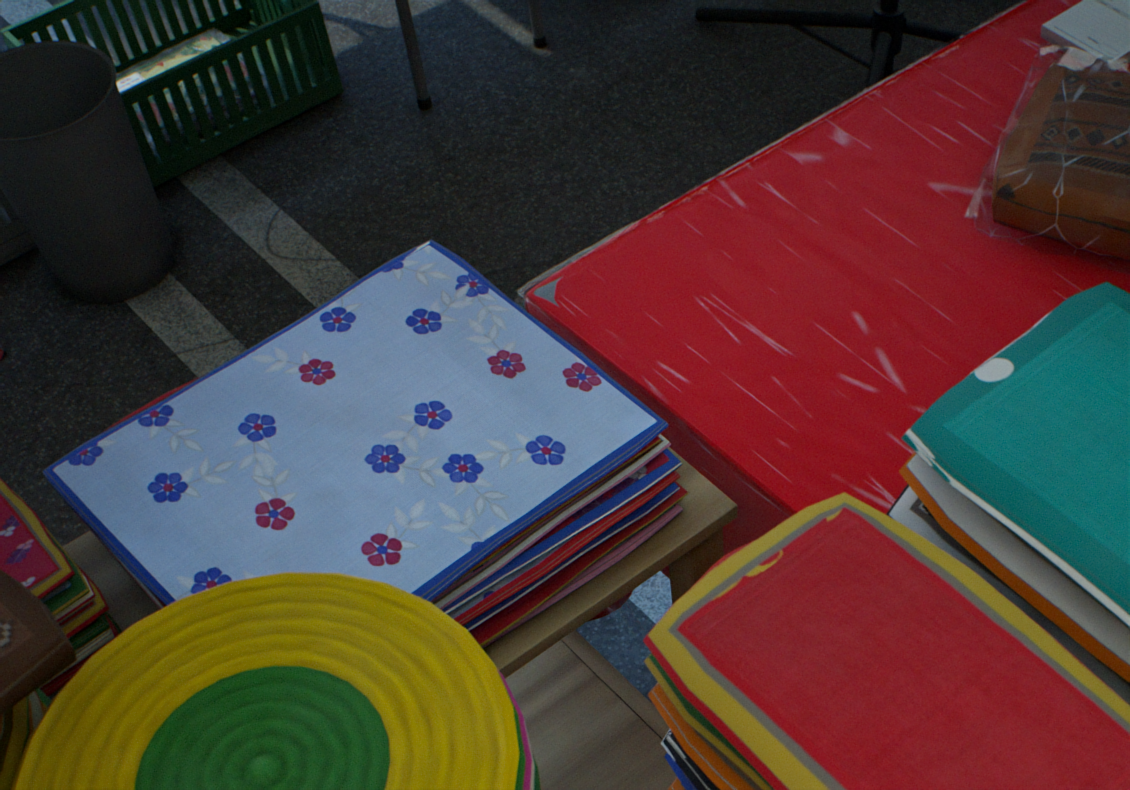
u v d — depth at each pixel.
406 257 1.266
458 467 1.134
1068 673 0.738
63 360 2.439
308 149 2.723
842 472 1.322
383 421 1.160
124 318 2.490
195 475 1.134
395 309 1.230
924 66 1.642
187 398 1.181
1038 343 0.842
